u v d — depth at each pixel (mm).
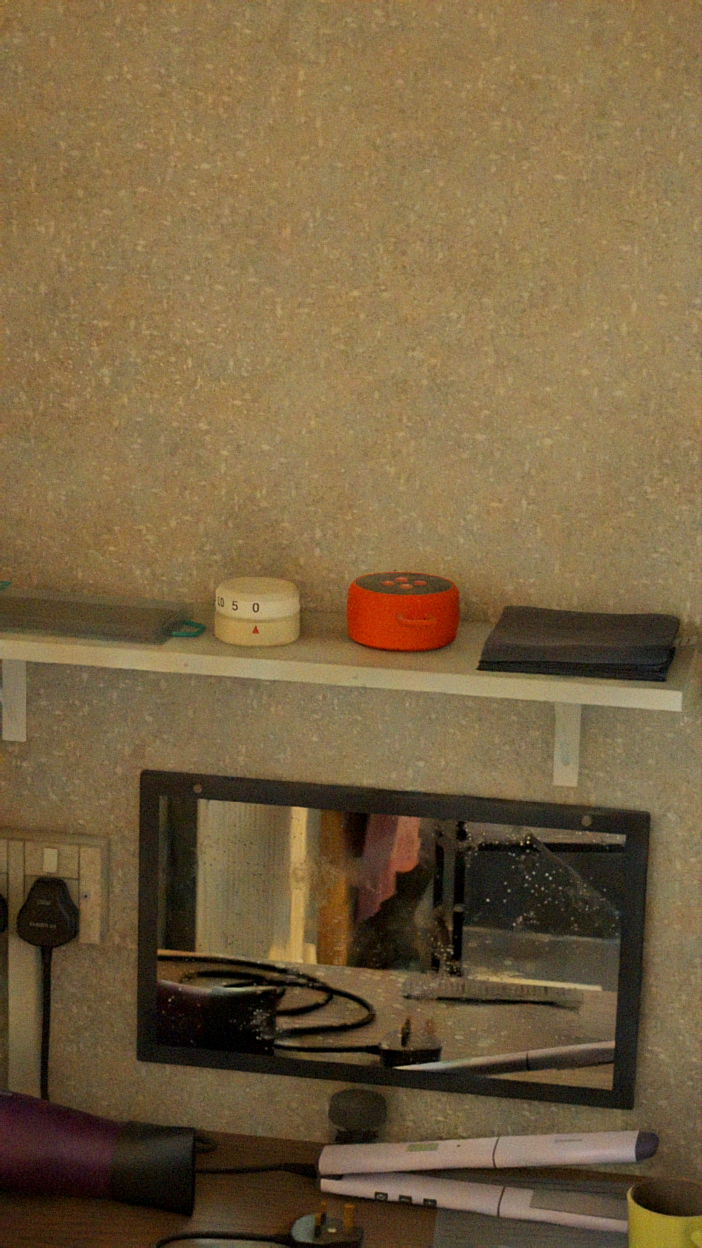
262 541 2447
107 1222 2396
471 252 2360
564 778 2439
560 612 2369
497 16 2313
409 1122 2545
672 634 2313
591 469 2383
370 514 2425
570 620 2359
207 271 2402
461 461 2401
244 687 2480
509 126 2331
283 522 2440
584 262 2345
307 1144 2551
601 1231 2397
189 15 2356
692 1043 2481
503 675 2269
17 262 2430
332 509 2430
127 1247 2354
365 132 2353
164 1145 2386
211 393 2426
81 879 2510
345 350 2397
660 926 2463
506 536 2409
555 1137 2400
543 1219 2408
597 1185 2480
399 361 2391
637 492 2381
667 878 2452
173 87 2372
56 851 2505
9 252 2429
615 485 2383
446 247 2362
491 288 2364
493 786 2460
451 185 2350
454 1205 2426
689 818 2436
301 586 2450
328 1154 2448
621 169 2323
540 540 2404
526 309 2362
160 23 2362
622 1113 2507
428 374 2389
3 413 2462
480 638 2374
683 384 2354
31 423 2460
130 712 2503
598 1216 2398
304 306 2395
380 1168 2428
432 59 2330
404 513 2420
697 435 2361
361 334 2391
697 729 2417
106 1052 2581
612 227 2335
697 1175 2508
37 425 2459
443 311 2375
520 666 2273
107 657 2317
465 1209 2425
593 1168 2524
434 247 2364
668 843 2445
